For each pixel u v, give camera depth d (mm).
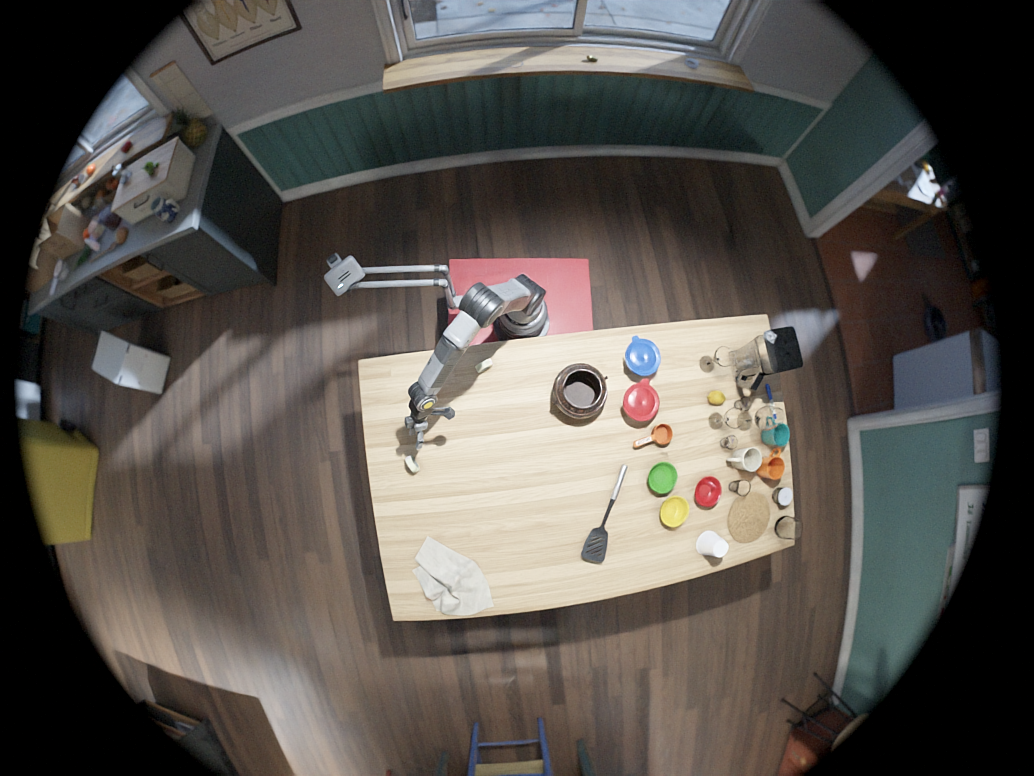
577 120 2187
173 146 1342
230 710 1962
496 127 2198
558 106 2055
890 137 1381
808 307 2419
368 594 2153
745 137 2284
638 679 2080
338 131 1980
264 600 2124
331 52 1419
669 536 1388
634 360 1400
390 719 2021
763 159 2518
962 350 1577
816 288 2441
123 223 1505
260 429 2277
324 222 2464
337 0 1127
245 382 2316
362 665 2081
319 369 2331
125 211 1367
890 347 2393
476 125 2158
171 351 2340
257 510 2208
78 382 2297
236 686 2005
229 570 2144
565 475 1418
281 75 1457
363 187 2500
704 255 2453
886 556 1809
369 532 2206
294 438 2274
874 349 2387
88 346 2343
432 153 2360
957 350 1628
